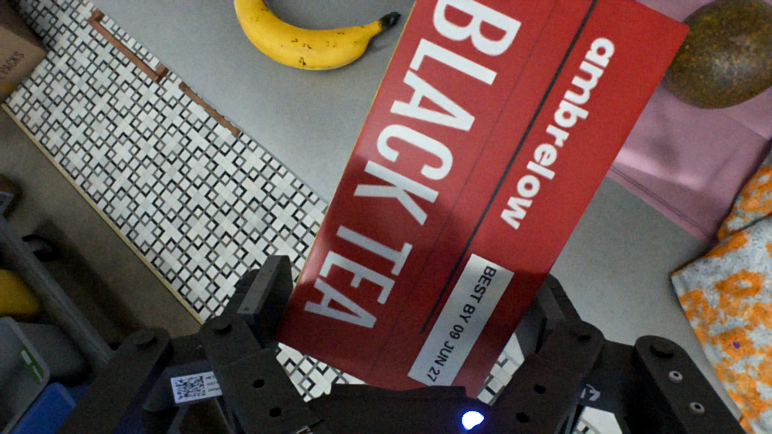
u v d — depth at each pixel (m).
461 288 0.126
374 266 0.128
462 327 0.128
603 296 0.333
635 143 0.344
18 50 1.639
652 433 0.107
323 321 0.133
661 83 0.347
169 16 0.462
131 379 0.099
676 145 0.338
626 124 0.112
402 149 0.119
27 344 1.076
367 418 0.090
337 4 0.421
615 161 0.345
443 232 0.123
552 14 0.107
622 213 0.339
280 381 0.092
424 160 0.119
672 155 0.337
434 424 0.089
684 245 0.327
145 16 0.469
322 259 0.129
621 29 0.107
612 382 0.108
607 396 0.111
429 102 0.115
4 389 1.241
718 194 0.326
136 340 0.109
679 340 0.318
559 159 0.115
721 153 0.330
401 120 0.117
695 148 0.334
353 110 0.400
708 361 0.312
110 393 0.095
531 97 0.112
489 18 0.109
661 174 0.337
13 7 1.793
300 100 0.413
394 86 0.115
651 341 0.109
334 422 0.090
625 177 0.342
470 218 0.121
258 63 0.429
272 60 0.427
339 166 0.395
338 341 0.134
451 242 0.123
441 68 0.113
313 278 0.131
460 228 0.122
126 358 0.105
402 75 0.115
